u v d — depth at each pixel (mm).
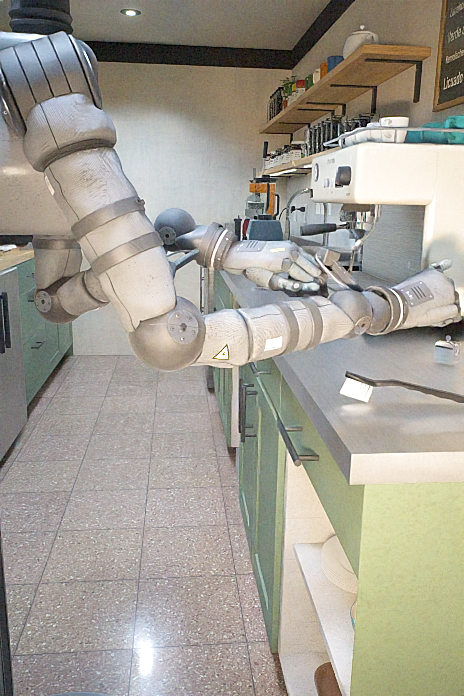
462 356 1208
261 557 1711
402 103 2263
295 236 4185
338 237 3127
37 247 961
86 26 3838
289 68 4359
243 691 1513
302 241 3954
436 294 825
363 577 771
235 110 4400
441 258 1344
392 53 1991
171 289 607
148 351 606
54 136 567
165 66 4283
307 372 1073
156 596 1868
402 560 771
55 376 4134
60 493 2504
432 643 806
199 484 2607
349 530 809
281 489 1397
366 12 2680
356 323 747
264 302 1804
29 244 3545
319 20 3495
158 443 3036
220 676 1559
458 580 787
